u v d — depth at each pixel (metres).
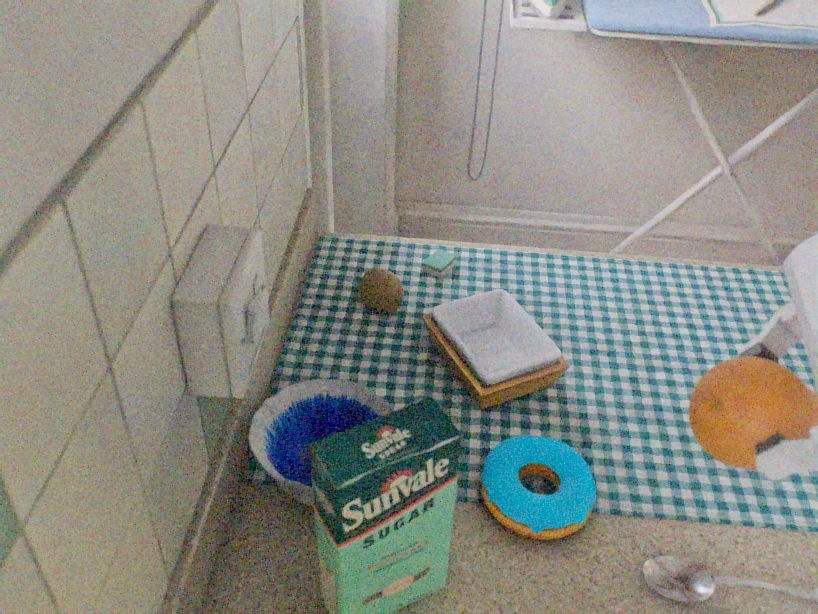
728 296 0.924
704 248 2.383
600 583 0.634
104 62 0.404
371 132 1.980
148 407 0.484
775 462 0.432
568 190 2.322
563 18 1.716
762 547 0.666
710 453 0.474
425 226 2.413
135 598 0.488
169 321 0.509
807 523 0.685
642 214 2.353
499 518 0.660
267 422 0.675
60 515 0.379
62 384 0.371
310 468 0.699
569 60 2.081
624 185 2.297
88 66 0.388
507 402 0.781
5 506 0.329
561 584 0.632
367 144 2.001
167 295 0.502
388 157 2.028
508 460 0.684
